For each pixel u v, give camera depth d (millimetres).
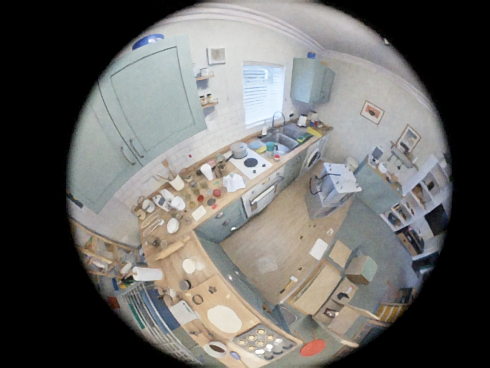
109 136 194
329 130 1743
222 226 1143
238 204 1068
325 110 1762
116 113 171
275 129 1604
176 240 668
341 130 1764
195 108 503
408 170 869
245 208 1188
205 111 807
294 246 1450
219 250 1137
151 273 385
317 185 1492
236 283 729
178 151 863
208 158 1160
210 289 479
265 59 714
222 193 931
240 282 823
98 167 190
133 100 214
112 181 303
